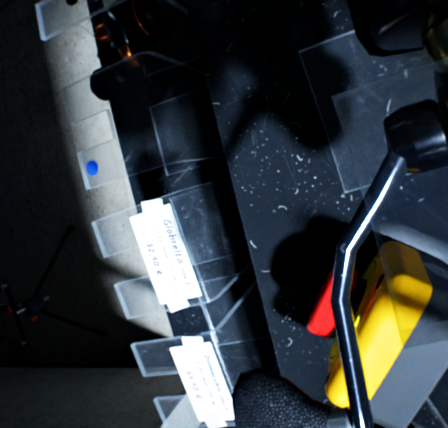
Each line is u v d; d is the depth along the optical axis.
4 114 1.589
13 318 1.815
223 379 0.299
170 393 1.254
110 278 1.551
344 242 0.104
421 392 0.160
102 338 1.631
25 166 1.597
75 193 1.530
